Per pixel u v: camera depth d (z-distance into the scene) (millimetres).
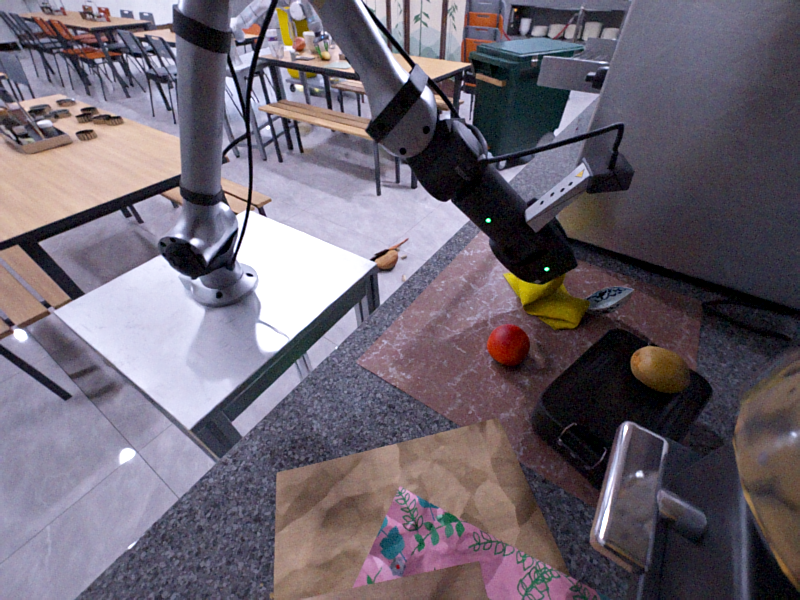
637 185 533
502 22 2872
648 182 523
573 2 5191
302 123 3886
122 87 4504
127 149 1404
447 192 406
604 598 298
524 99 2606
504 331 450
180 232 465
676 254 558
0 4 7020
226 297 552
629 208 558
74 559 1045
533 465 378
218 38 331
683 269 565
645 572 122
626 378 385
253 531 335
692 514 131
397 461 381
